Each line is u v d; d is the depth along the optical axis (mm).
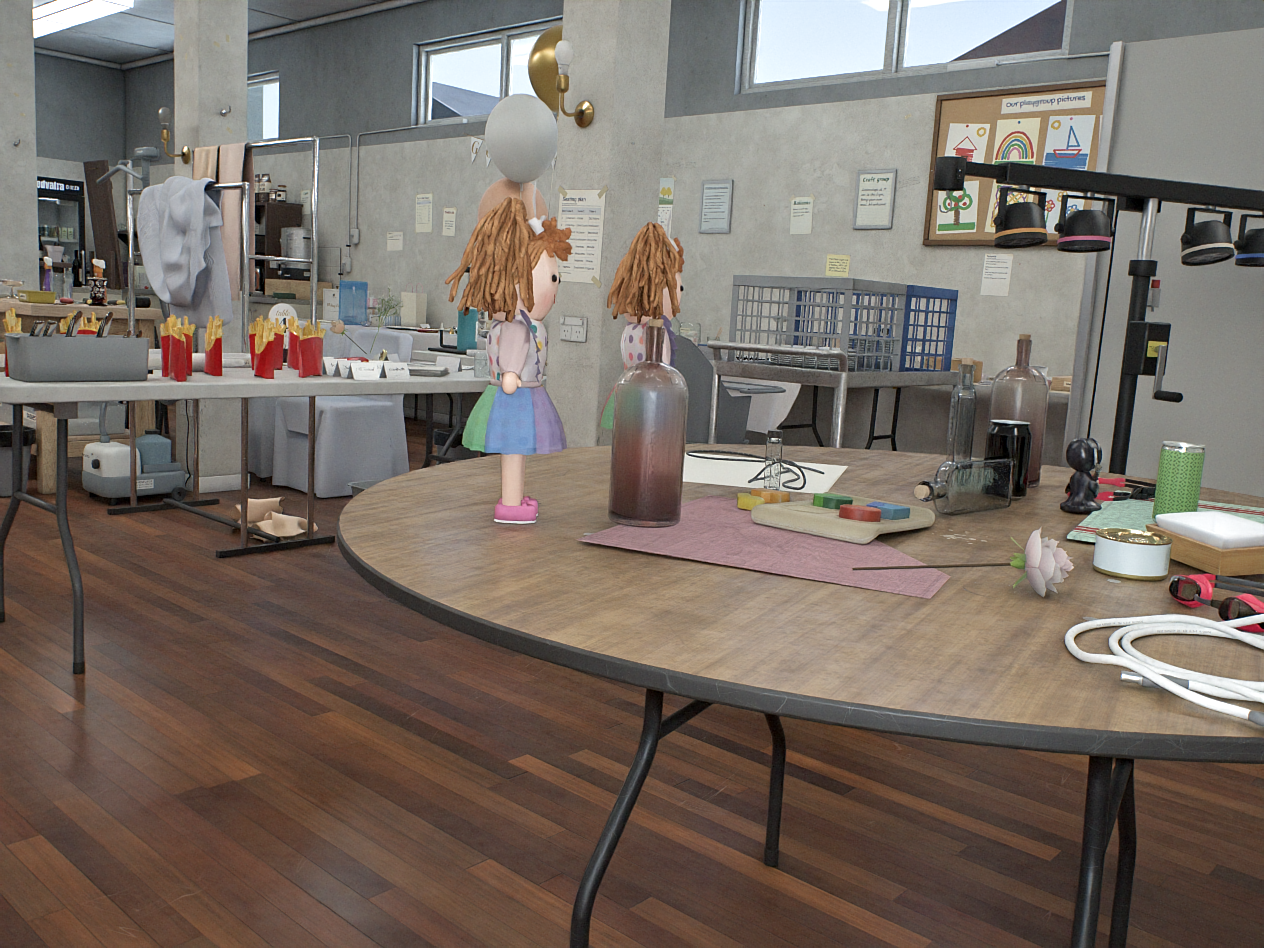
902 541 1320
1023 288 5480
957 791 2371
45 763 2251
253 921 1735
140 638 3067
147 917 1729
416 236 8728
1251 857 2146
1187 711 778
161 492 4966
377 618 3384
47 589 3489
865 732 2680
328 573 3886
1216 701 769
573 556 1165
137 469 4878
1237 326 3242
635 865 1977
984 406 5661
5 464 4843
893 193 5906
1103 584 1147
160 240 4224
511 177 4078
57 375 2639
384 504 1404
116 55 11452
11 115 6726
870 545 1287
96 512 4667
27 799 2093
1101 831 1226
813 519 1333
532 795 2234
